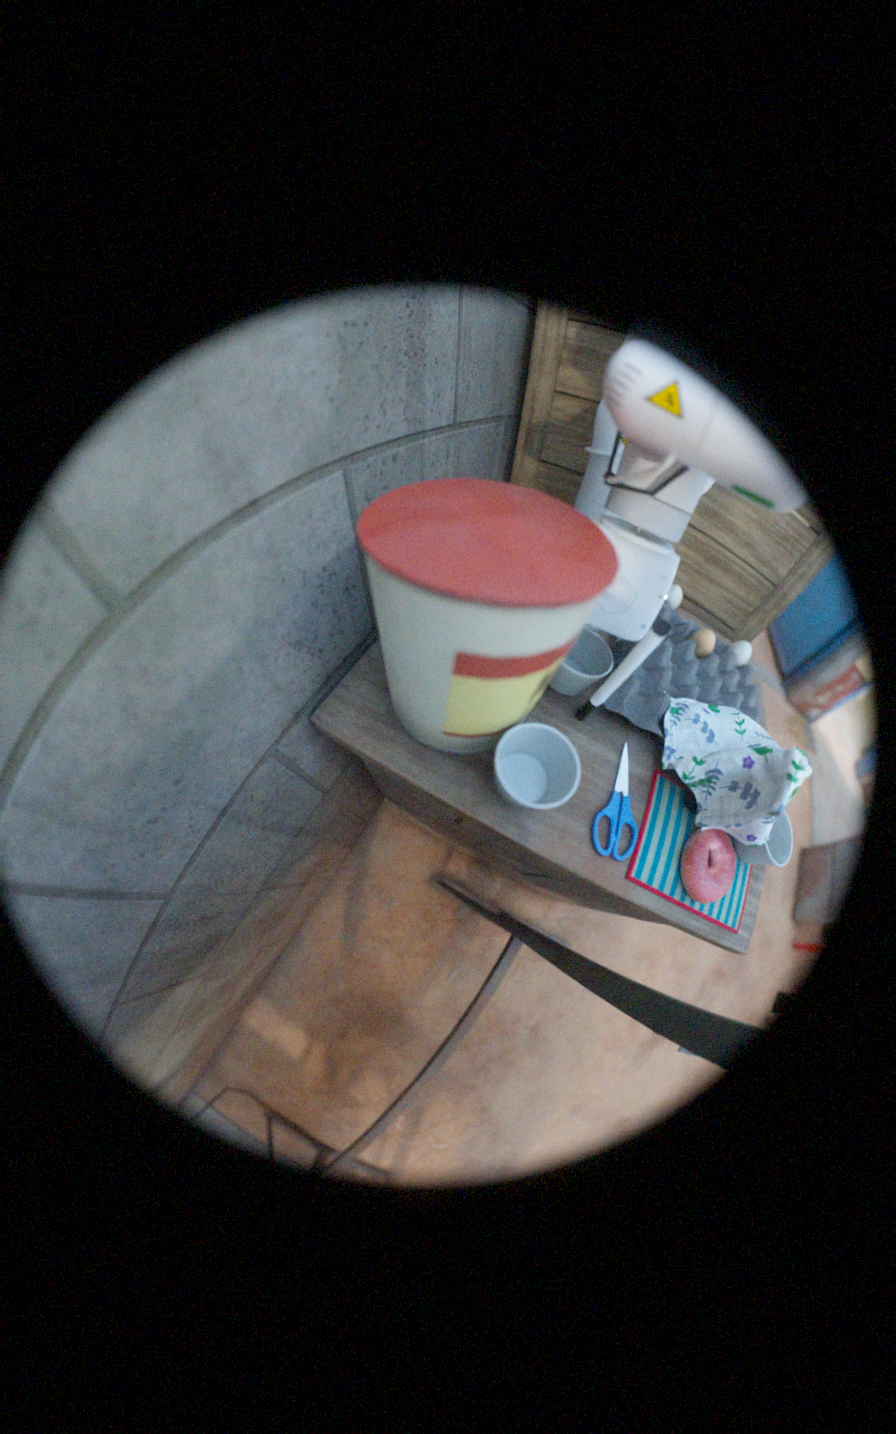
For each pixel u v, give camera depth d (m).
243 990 0.530
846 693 0.689
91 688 0.108
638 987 0.197
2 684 0.055
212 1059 0.498
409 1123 0.446
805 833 0.743
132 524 0.088
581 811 0.278
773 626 1.271
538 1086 0.496
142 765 0.161
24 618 0.057
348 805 0.623
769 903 0.648
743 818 0.173
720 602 0.380
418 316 0.103
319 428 0.141
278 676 0.258
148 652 0.135
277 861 0.431
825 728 0.994
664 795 0.279
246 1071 0.498
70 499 0.051
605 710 0.330
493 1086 0.510
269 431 0.117
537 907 0.762
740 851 0.231
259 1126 0.383
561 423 0.308
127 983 0.176
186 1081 0.365
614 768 0.298
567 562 0.139
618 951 0.680
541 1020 0.607
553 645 0.164
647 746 0.309
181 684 0.169
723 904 0.216
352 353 0.107
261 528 0.161
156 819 0.187
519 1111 0.453
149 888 0.196
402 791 0.508
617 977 0.235
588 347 0.171
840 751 0.910
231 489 0.125
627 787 0.283
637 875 0.244
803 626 0.951
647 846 0.256
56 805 0.100
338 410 0.140
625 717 0.324
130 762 0.150
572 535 0.154
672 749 0.282
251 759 0.276
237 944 0.412
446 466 0.293
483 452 0.340
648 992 0.181
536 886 0.672
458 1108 0.475
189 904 0.260
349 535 0.239
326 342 0.088
